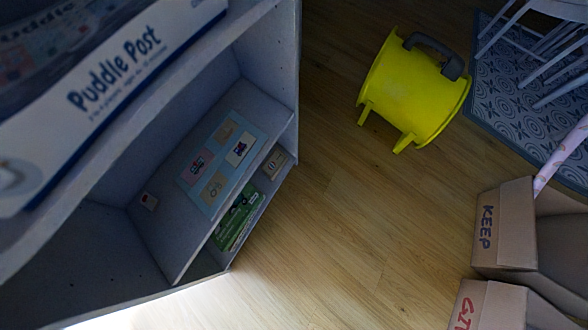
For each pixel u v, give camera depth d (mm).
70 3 155
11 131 94
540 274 433
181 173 448
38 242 120
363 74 1136
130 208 423
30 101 97
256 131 493
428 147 919
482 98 1058
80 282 202
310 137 954
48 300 161
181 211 420
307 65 1174
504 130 956
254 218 708
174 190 442
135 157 396
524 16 1535
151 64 161
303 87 1096
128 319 629
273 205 816
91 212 314
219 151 471
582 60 958
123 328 615
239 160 457
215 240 582
